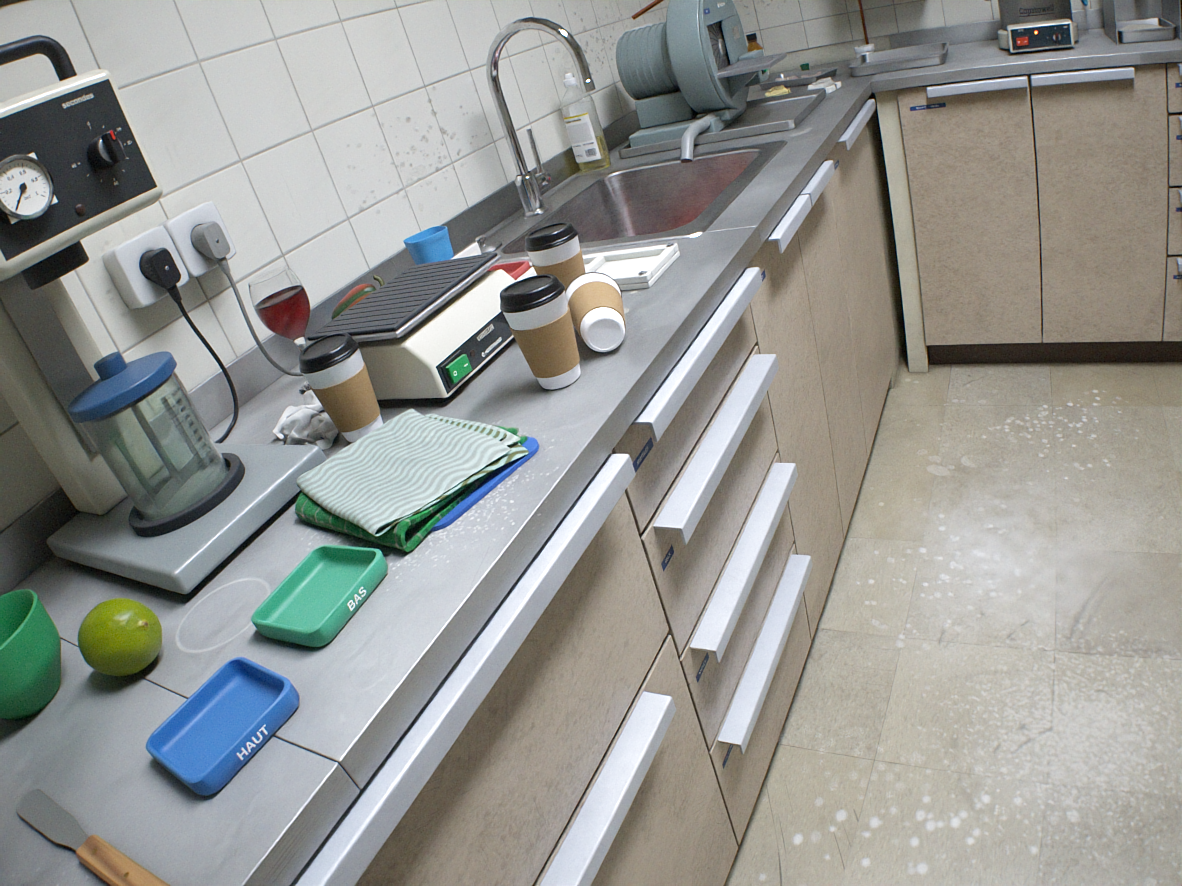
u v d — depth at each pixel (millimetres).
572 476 644
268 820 402
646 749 746
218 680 502
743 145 1530
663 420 759
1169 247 1723
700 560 935
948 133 1847
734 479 1030
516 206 1571
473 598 535
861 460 1770
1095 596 1396
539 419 729
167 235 891
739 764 1091
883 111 1910
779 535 1214
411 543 598
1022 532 1611
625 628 772
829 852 1155
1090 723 1176
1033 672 1307
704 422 936
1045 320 2002
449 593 539
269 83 1048
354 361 767
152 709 516
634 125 2012
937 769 1217
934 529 1713
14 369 673
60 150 522
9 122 484
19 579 769
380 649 507
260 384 1060
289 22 1067
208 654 556
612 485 674
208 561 640
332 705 472
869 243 1855
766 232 1077
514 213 1568
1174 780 1027
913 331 2234
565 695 678
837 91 1825
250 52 1014
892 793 1207
